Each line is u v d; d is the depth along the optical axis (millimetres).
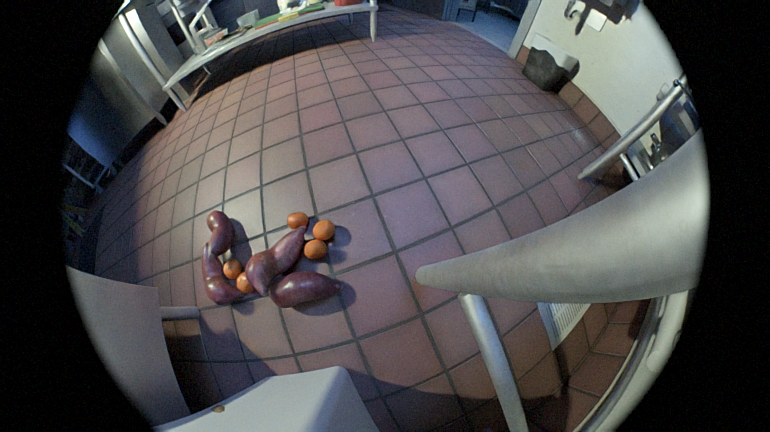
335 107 620
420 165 509
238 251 392
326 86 689
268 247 403
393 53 852
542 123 644
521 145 568
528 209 454
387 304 357
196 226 412
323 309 348
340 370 268
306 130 569
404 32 1066
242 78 807
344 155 523
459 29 1247
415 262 397
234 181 483
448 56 871
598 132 639
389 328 336
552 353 271
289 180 484
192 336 268
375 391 269
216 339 282
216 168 507
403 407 250
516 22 2562
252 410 116
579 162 556
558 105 754
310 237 417
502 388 114
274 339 308
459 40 1057
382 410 246
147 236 375
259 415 108
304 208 448
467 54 919
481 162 521
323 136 555
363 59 810
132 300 114
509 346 301
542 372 251
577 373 209
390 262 396
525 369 266
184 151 557
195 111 701
